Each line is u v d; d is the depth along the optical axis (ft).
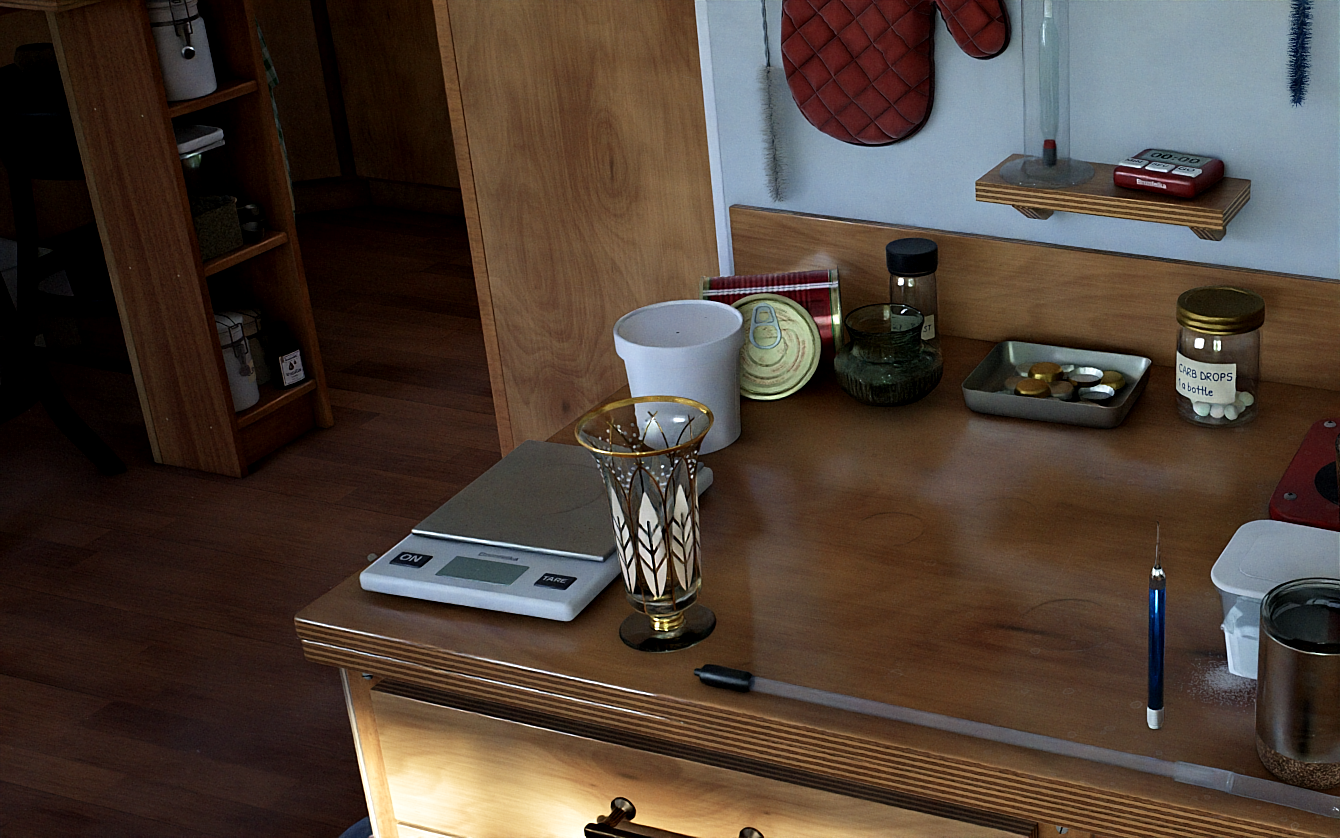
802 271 5.535
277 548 9.814
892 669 3.825
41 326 11.986
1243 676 3.801
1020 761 3.538
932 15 5.062
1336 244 4.998
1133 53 4.963
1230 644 3.774
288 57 14.032
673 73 5.995
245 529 10.000
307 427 11.097
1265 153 4.958
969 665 3.842
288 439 10.960
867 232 5.408
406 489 10.447
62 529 9.975
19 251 11.208
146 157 9.780
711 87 5.425
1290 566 3.746
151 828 7.661
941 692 3.750
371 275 13.512
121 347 12.245
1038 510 4.470
